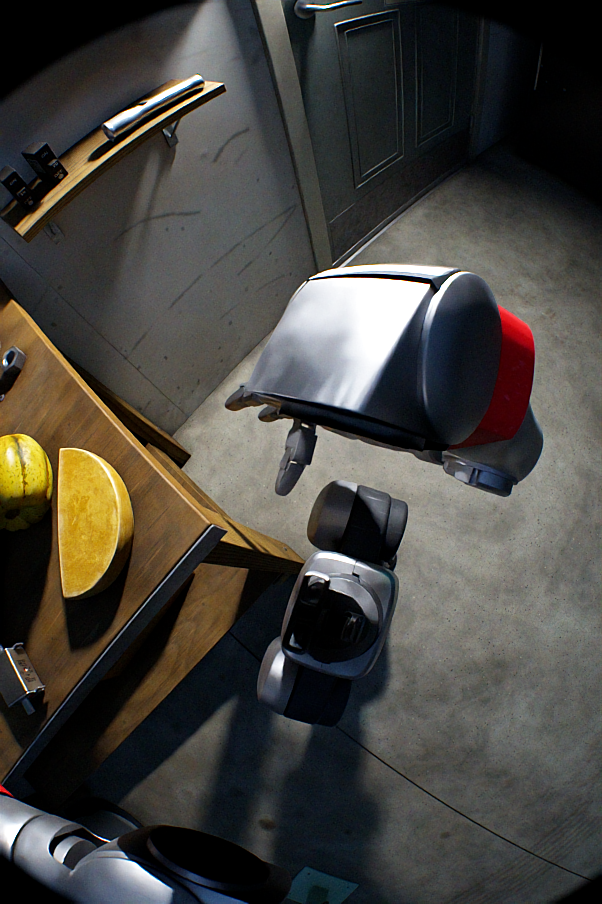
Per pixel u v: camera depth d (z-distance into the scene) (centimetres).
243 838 105.4
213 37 46.4
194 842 15.1
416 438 15.7
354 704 113.5
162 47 42.4
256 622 122.2
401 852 98.5
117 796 112.6
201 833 16.4
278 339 16.3
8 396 43.5
